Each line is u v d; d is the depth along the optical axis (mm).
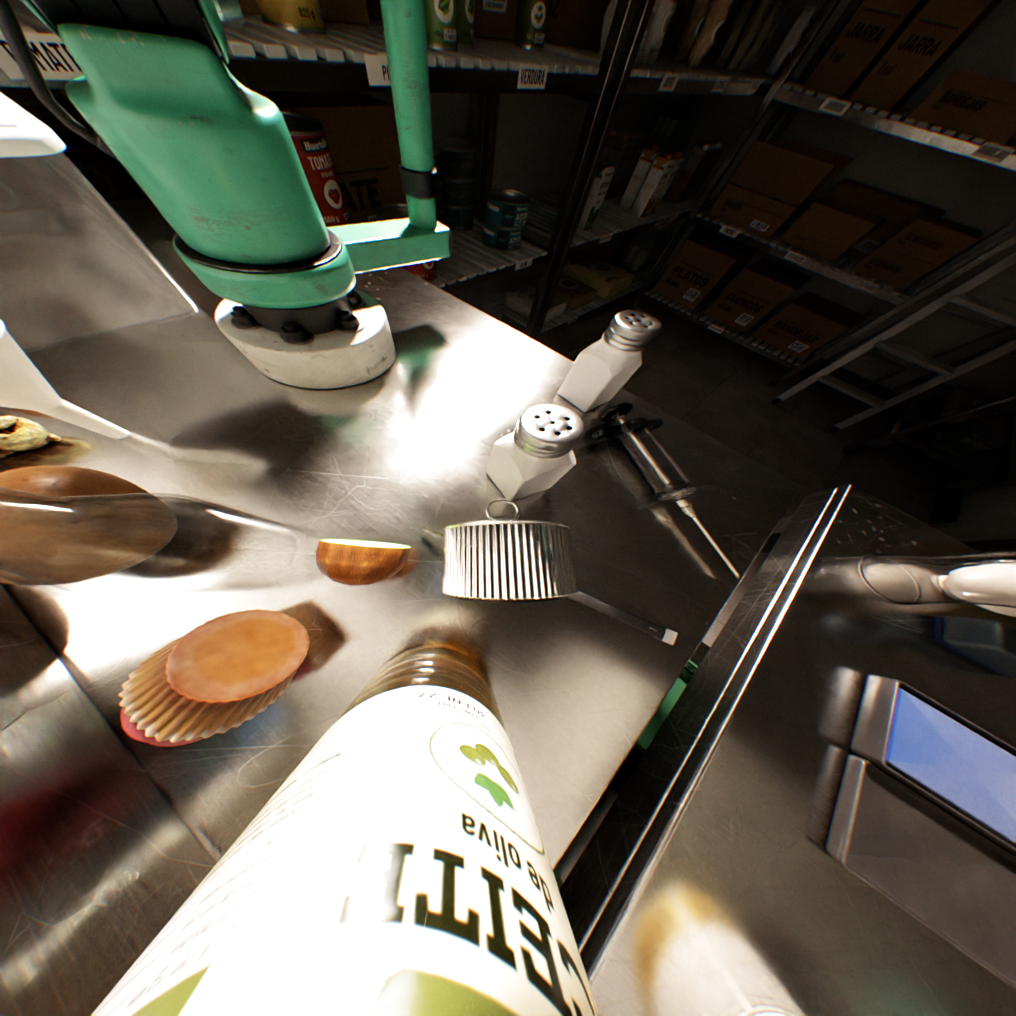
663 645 191
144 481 202
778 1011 125
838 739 177
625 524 231
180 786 136
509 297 1465
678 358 1804
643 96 1251
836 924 140
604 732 165
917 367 1641
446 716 87
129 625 163
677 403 1599
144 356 254
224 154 130
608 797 647
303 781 65
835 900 143
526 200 890
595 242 1162
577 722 166
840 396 1814
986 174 1144
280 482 214
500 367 303
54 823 106
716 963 130
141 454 211
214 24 111
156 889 109
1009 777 166
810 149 1262
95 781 122
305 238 173
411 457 237
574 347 1731
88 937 92
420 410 262
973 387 1574
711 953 131
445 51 510
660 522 236
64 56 309
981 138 914
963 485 1345
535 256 1007
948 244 1107
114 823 115
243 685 117
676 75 793
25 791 108
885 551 248
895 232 1265
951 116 921
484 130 947
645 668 183
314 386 254
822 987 130
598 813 526
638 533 228
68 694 141
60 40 302
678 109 1429
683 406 1593
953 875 151
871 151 1247
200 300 297
